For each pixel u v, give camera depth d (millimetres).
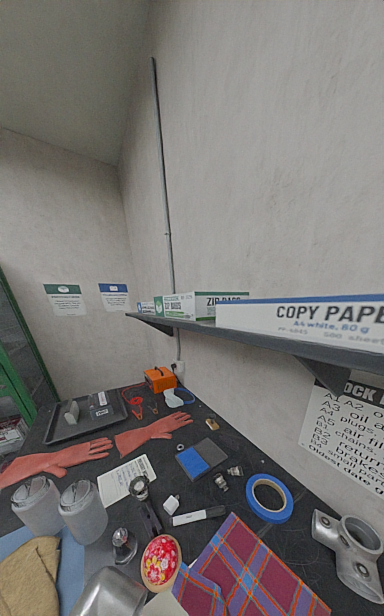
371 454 329
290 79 299
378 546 315
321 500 447
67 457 579
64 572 337
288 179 338
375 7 214
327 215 302
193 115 498
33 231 1058
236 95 383
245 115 377
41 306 1188
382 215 250
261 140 362
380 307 111
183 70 489
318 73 269
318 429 407
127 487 491
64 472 534
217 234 534
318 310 141
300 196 329
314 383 388
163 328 989
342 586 312
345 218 284
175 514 426
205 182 523
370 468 337
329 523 360
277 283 410
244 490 476
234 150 419
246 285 489
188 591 308
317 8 254
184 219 660
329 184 290
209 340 721
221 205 493
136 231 1143
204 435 678
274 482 476
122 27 579
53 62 657
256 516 417
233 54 367
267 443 577
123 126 899
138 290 1460
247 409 622
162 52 541
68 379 1418
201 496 464
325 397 375
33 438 688
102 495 472
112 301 1394
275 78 316
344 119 258
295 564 339
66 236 1139
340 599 298
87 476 527
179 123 555
